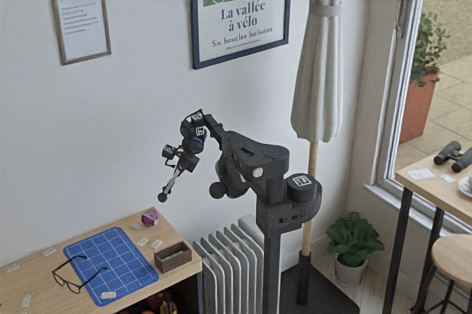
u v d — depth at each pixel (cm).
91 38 194.2
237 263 234.2
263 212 156.0
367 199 306.5
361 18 266.5
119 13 196.7
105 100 207.7
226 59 228.7
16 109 190.2
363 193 307.8
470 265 229.8
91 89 202.6
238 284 239.1
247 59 237.7
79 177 215.0
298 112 233.3
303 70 225.4
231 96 241.1
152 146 228.4
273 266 166.8
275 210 154.3
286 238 304.6
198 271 214.2
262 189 167.9
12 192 202.0
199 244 242.2
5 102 187.1
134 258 214.1
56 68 192.1
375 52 271.9
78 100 201.6
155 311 239.6
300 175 162.2
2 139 191.8
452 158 235.4
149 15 203.5
